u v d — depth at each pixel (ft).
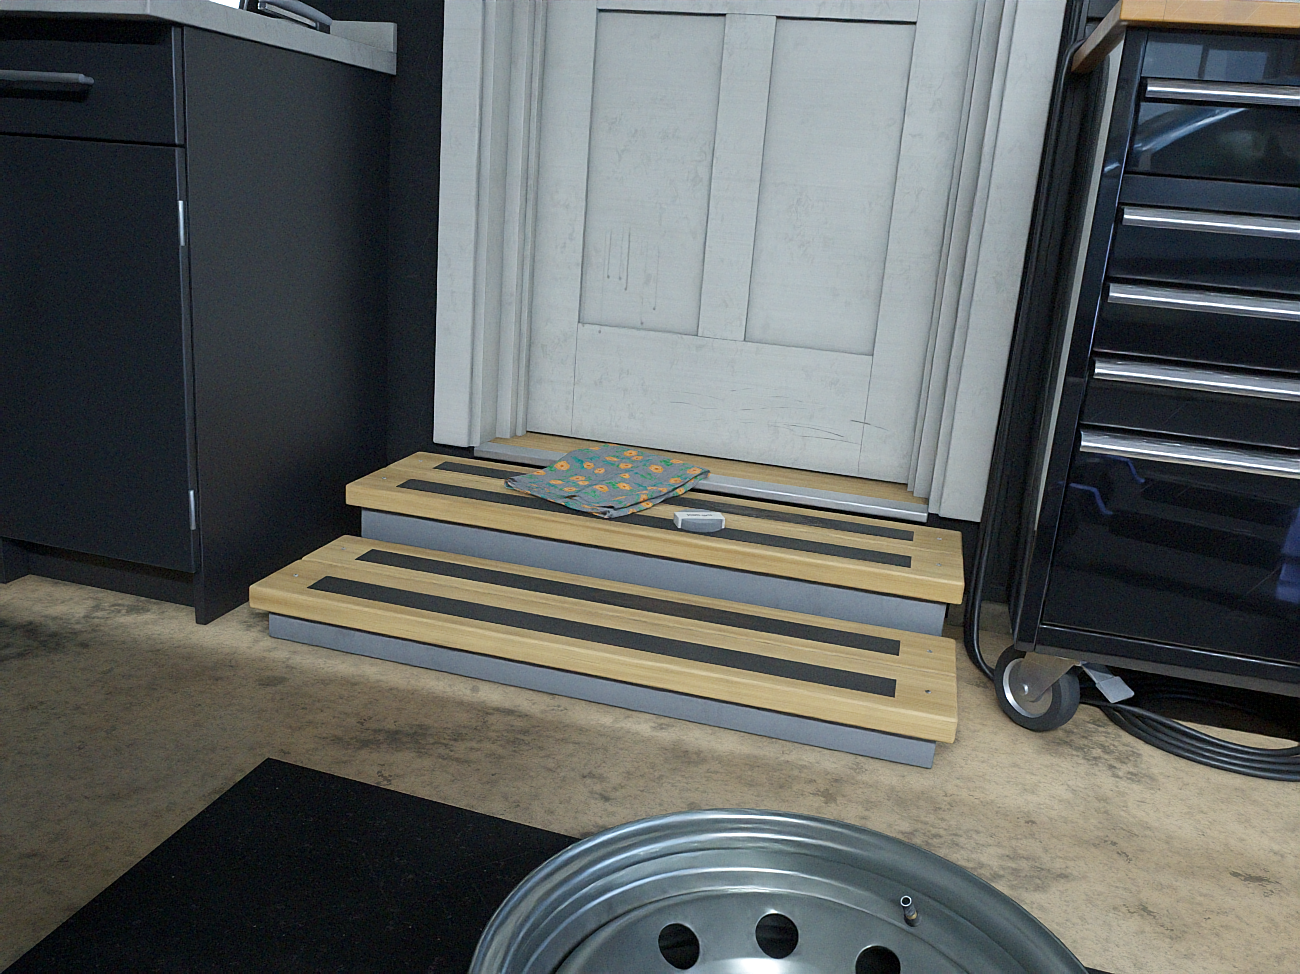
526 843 3.726
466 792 4.029
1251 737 4.967
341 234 5.970
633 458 6.479
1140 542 4.285
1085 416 4.225
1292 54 3.743
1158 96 3.800
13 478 5.286
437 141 6.269
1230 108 3.835
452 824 3.800
